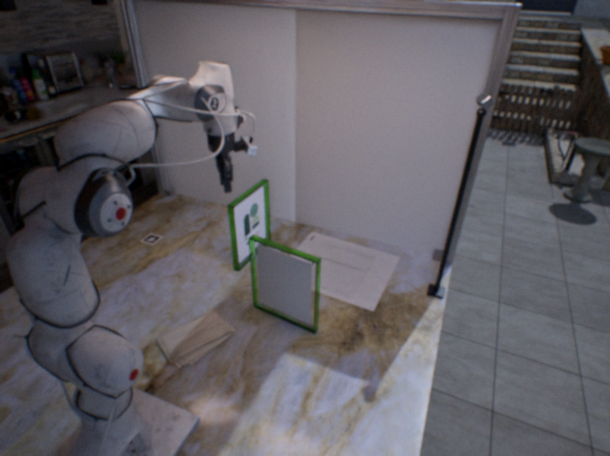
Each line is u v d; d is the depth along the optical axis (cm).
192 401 111.1
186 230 184.0
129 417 90.9
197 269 160.1
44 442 100.7
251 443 101.5
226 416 107.5
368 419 107.6
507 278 299.4
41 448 99.4
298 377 118.3
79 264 69.6
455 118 140.8
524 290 288.3
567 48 707.9
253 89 165.6
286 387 115.4
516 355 238.5
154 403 108.5
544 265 313.8
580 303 277.9
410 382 117.6
